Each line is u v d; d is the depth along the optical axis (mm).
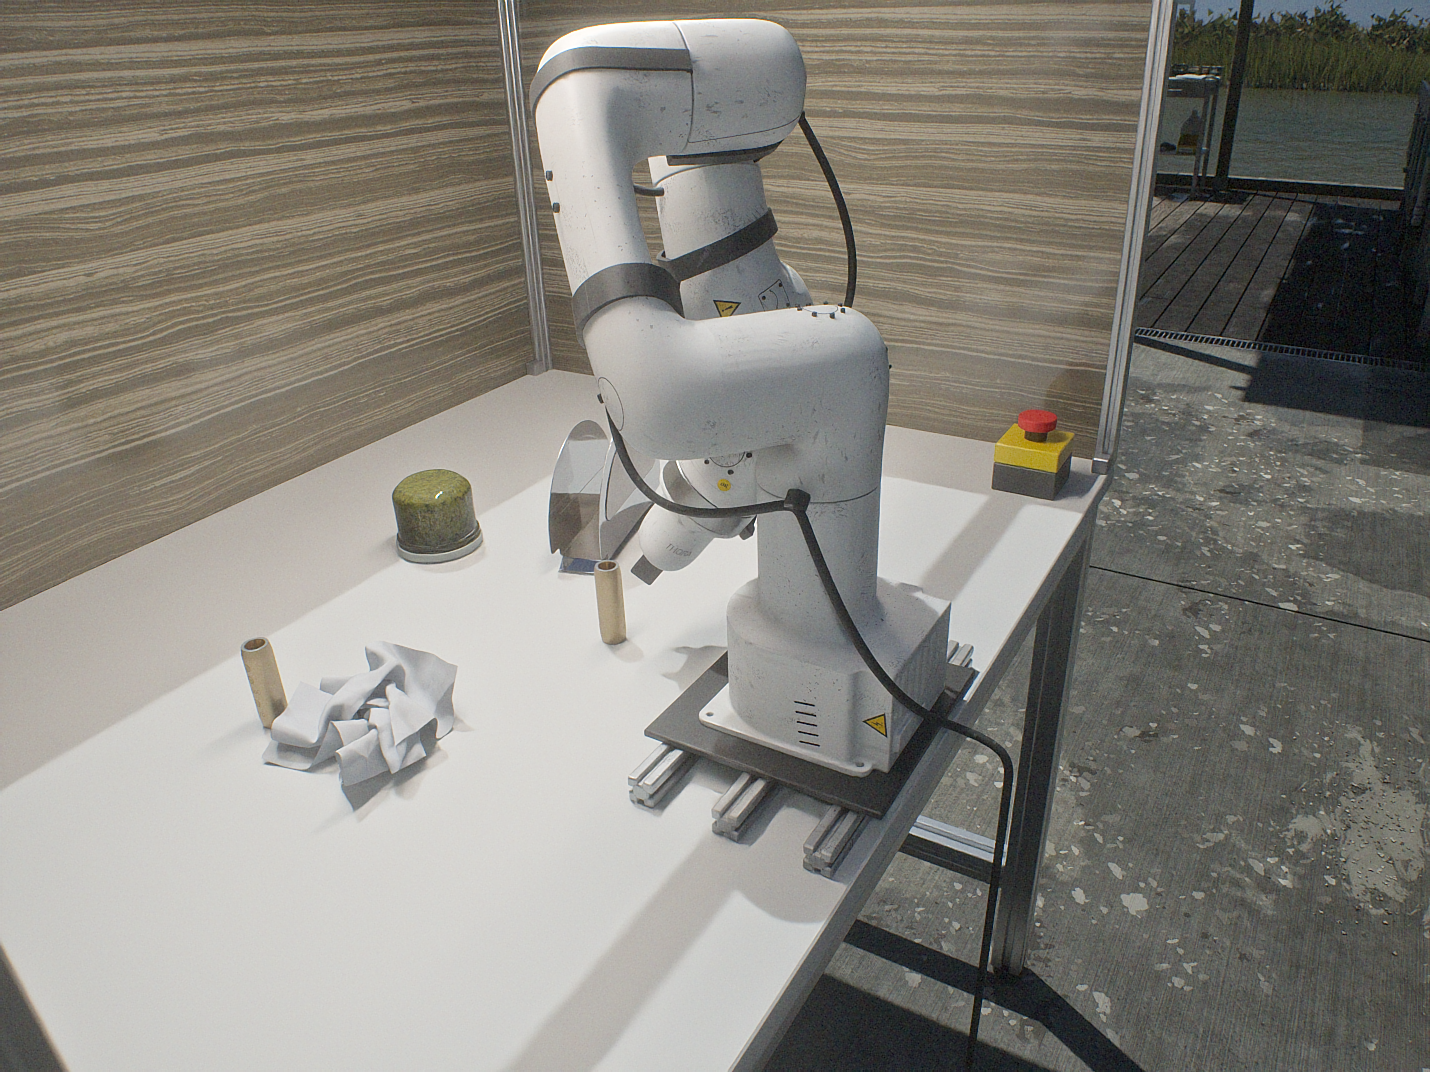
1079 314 1117
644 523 795
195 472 1093
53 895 619
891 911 1639
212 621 914
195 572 1000
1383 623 2336
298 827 672
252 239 1092
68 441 967
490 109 1350
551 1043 522
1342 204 7384
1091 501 1079
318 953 577
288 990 554
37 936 589
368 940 585
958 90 1085
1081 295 1108
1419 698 2076
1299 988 1467
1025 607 893
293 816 681
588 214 574
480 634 881
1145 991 1479
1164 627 2358
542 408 1392
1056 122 1048
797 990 568
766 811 674
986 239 1136
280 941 585
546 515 1089
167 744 754
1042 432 1073
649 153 635
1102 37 993
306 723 746
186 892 621
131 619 921
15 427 921
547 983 556
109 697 811
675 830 661
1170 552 2680
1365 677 2150
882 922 1619
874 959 1555
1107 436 1141
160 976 563
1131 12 971
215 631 898
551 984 555
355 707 730
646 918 596
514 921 596
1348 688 2118
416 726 720
